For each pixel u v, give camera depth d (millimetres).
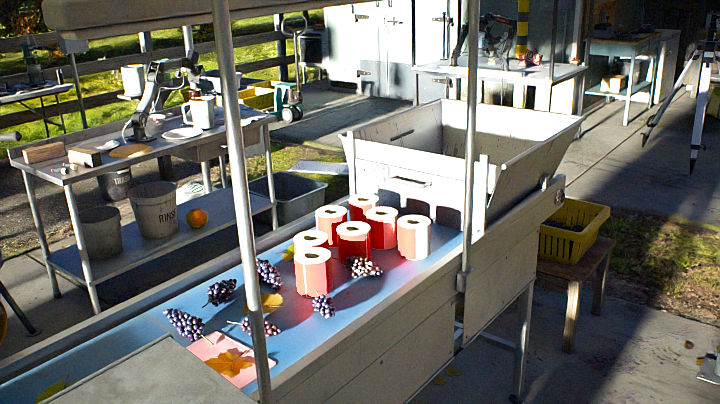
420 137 2538
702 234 3957
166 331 1504
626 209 4400
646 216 4271
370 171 2138
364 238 1762
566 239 2708
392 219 1857
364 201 1983
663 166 5234
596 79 7136
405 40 7637
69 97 8925
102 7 1034
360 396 1509
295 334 1474
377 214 1908
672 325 3012
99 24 1041
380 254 1855
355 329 1429
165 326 1525
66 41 5980
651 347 2853
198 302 1630
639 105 7325
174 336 1483
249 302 1102
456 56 5741
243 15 1290
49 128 7209
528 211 2129
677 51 7537
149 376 905
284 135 6609
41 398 1262
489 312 2047
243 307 1598
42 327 3213
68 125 7237
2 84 6129
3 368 1334
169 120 3831
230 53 935
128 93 4956
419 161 1998
